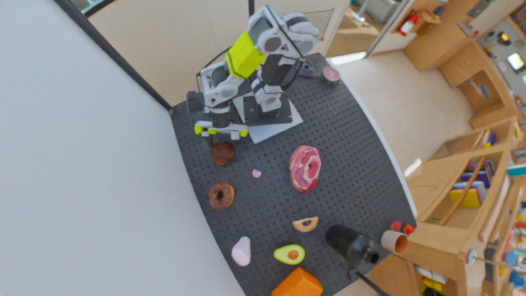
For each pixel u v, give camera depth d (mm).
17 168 58
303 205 509
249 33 260
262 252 469
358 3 1958
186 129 573
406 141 1368
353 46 1686
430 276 431
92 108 189
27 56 70
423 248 454
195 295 231
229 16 696
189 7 557
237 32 822
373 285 330
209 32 744
